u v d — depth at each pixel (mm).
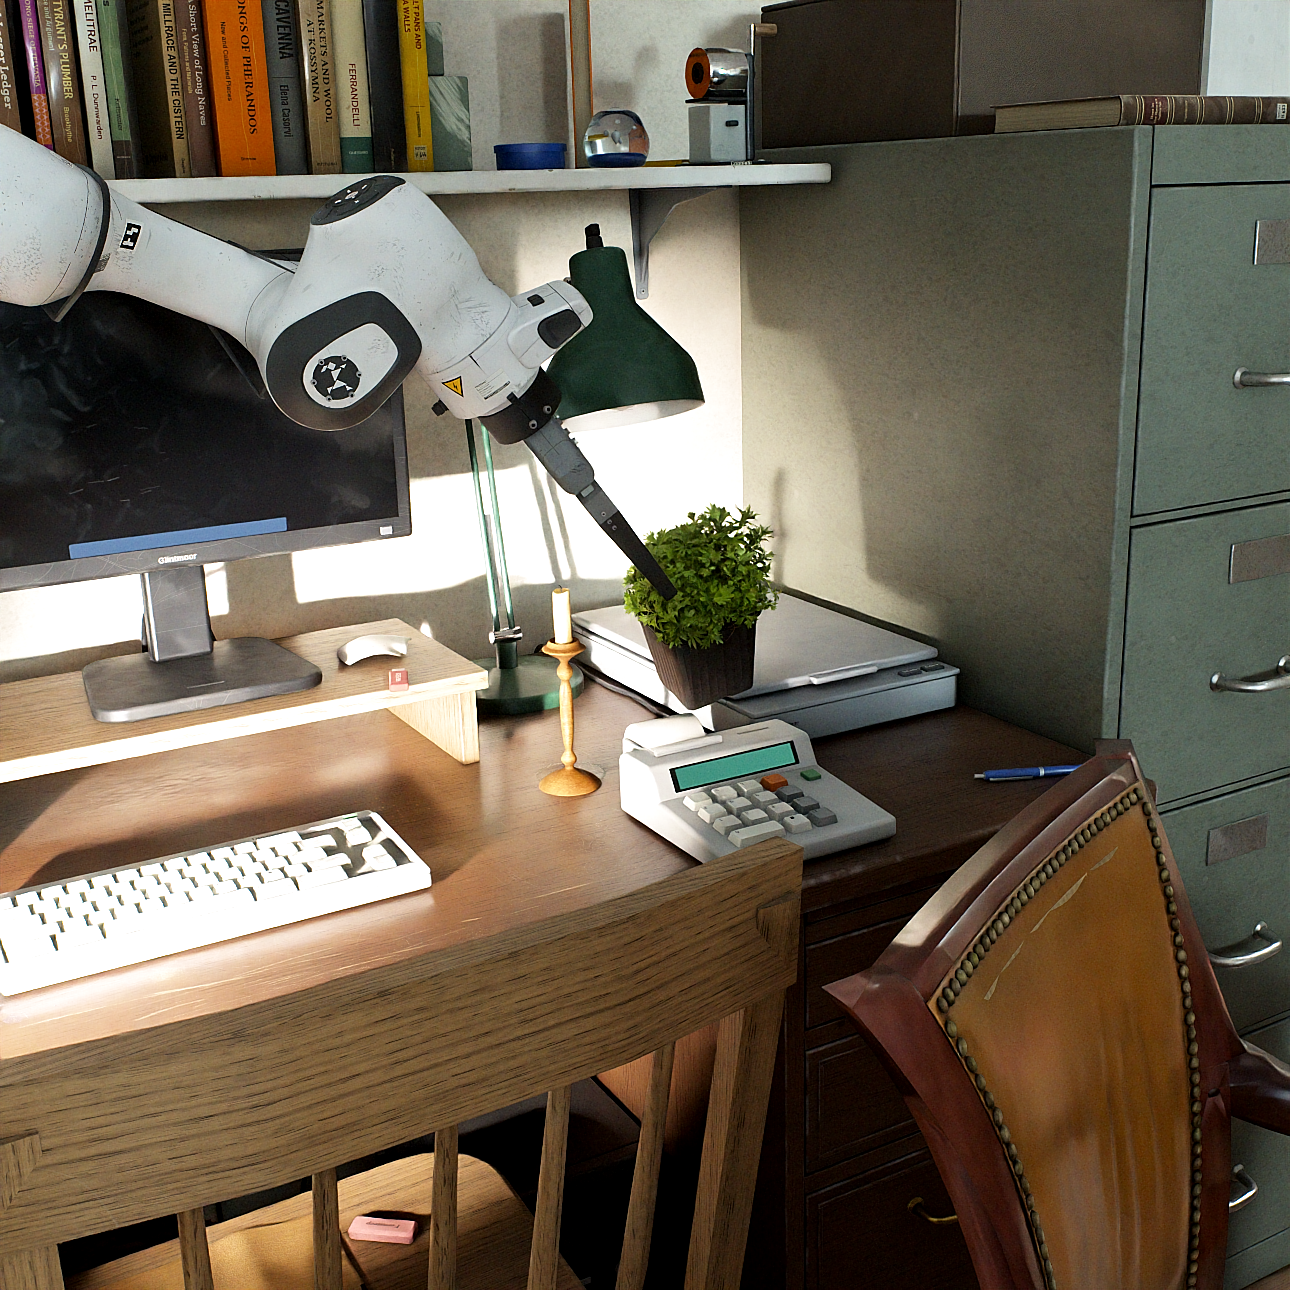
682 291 1911
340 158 1442
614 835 1350
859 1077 1372
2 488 1356
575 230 1822
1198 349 1440
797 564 1909
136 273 1118
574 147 1797
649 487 1953
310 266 1077
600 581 1950
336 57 1424
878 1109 1394
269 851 1269
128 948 1137
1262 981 1720
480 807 1420
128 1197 730
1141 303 1390
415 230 1071
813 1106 1353
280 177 1409
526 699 1671
